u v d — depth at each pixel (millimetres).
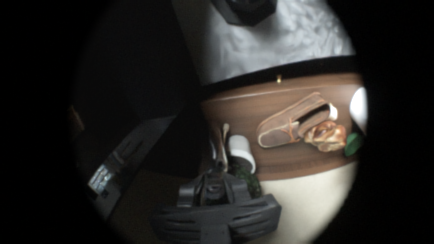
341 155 380
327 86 286
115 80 1533
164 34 1071
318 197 308
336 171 343
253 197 256
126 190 564
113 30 1102
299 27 263
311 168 417
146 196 523
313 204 298
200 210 94
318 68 458
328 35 237
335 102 298
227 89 493
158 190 550
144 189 564
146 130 1922
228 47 350
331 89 285
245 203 113
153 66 1284
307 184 376
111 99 1790
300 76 421
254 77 544
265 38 310
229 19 299
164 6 913
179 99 1438
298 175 421
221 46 353
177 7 308
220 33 333
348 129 322
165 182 590
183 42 1086
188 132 951
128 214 422
